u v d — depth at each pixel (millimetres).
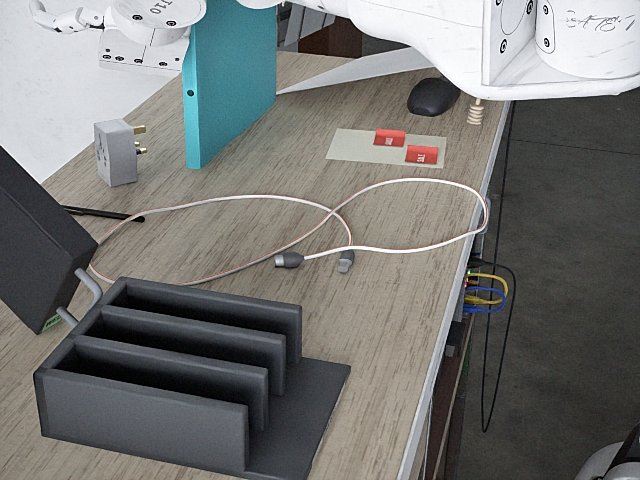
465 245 1017
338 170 1178
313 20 2463
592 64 657
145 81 2222
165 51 909
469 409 2288
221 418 672
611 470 1321
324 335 860
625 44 645
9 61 2245
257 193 1115
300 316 789
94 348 735
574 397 2338
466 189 1138
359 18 695
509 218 3185
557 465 2119
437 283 945
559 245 3027
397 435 741
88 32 2154
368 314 892
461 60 665
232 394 720
